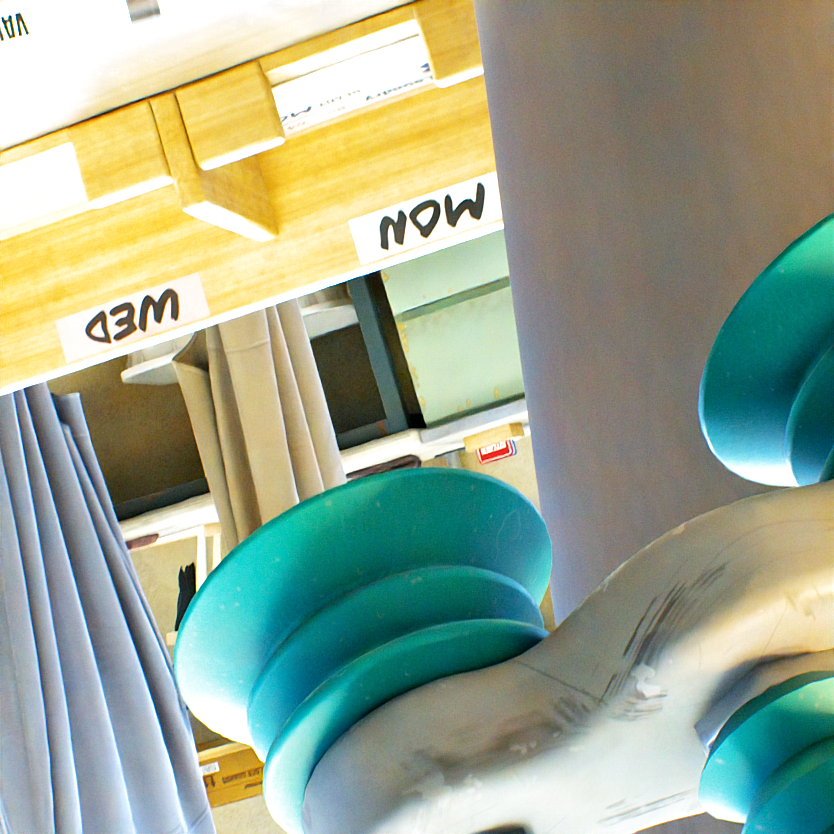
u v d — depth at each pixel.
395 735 0.121
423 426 3.767
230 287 0.646
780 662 0.121
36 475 2.147
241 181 0.609
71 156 0.581
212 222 0.587
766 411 0.138
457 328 3.596
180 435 4.415
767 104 0.322
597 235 0.352
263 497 1.928
